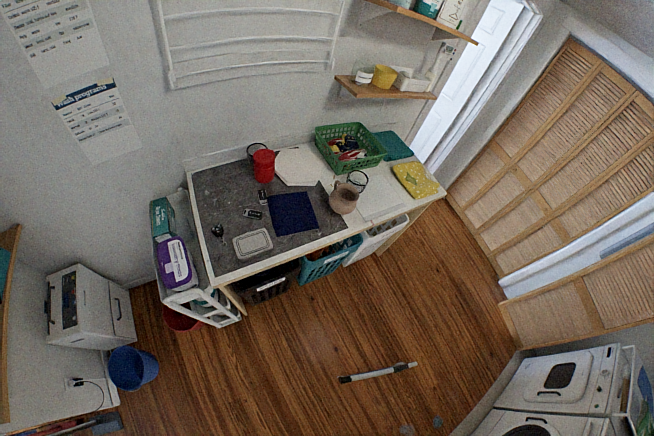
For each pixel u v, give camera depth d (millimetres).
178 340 1224
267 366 1269
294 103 831
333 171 970
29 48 201
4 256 372
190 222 867
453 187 2227
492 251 1964
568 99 915
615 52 495
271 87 722
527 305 1453
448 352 1490
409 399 1271
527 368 1335
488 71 1279
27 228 509
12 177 360
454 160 2071
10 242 419
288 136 961
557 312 1176
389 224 1519
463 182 2089
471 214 2110
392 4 432
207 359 1210
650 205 568
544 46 883
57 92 324
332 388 1260
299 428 1090
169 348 1182
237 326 1365
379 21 630
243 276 685
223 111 712
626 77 510
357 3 545
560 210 1231
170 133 667
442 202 2348
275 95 760
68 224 650
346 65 766
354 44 691
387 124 1190
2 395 205
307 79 757
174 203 892
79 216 664
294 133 975
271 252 732
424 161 2221
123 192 732
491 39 1102
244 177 871
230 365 1224
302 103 849
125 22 316
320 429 1104
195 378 1128
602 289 835
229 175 863
